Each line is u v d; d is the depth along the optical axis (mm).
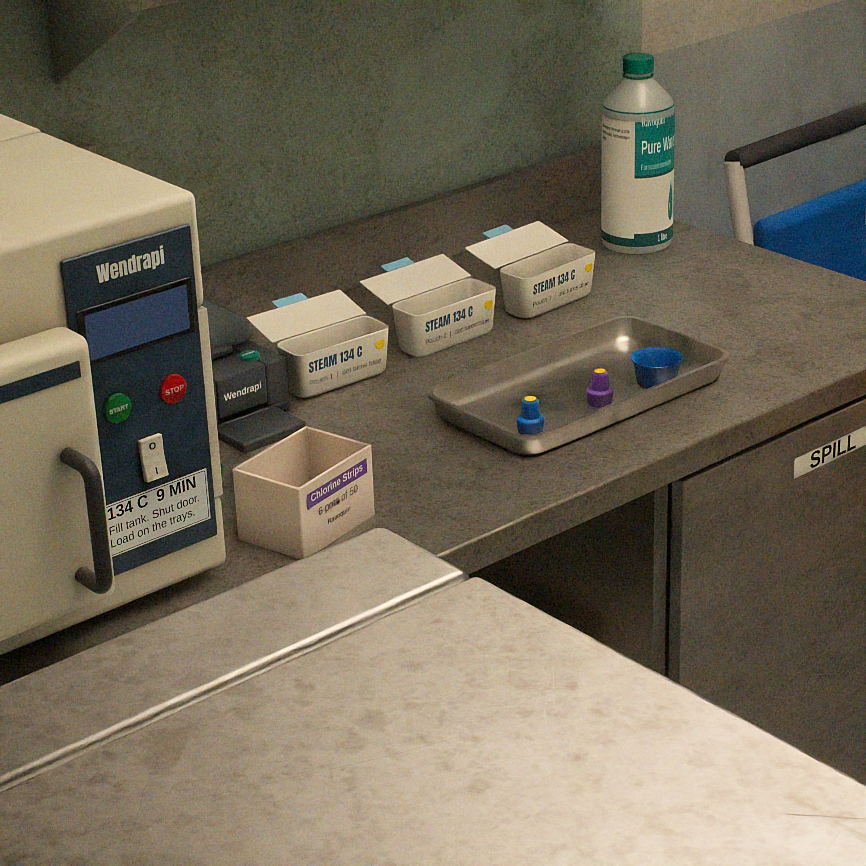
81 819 457
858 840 442
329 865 440
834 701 2452
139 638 526
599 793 460
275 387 2208
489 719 488
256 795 463
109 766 476
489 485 2055
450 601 538
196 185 2362
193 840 449
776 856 438
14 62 2163
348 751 478
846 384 2268
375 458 2118
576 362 2310
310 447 2021
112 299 1718
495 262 2444
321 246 2488
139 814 458
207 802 462
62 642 1811
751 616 2289
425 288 2380
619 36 2732
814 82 3025
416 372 2310
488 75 2602
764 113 2973
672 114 2562
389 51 2486
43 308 1682
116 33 2081
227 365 2189
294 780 468
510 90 2635
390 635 523
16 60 2164
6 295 1656
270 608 538
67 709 498
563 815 453
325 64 2429
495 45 2594
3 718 495
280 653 518
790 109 3008
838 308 2436
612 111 2550
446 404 2160
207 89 2331
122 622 1839
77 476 1700
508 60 2616
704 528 2184
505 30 2597
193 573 1875
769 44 2934
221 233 2406
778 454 2228
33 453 1665
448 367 2320
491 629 524
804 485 2277
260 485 1923
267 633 526
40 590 1711
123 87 2259
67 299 1690
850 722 2490
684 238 2665
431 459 2112
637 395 2163
